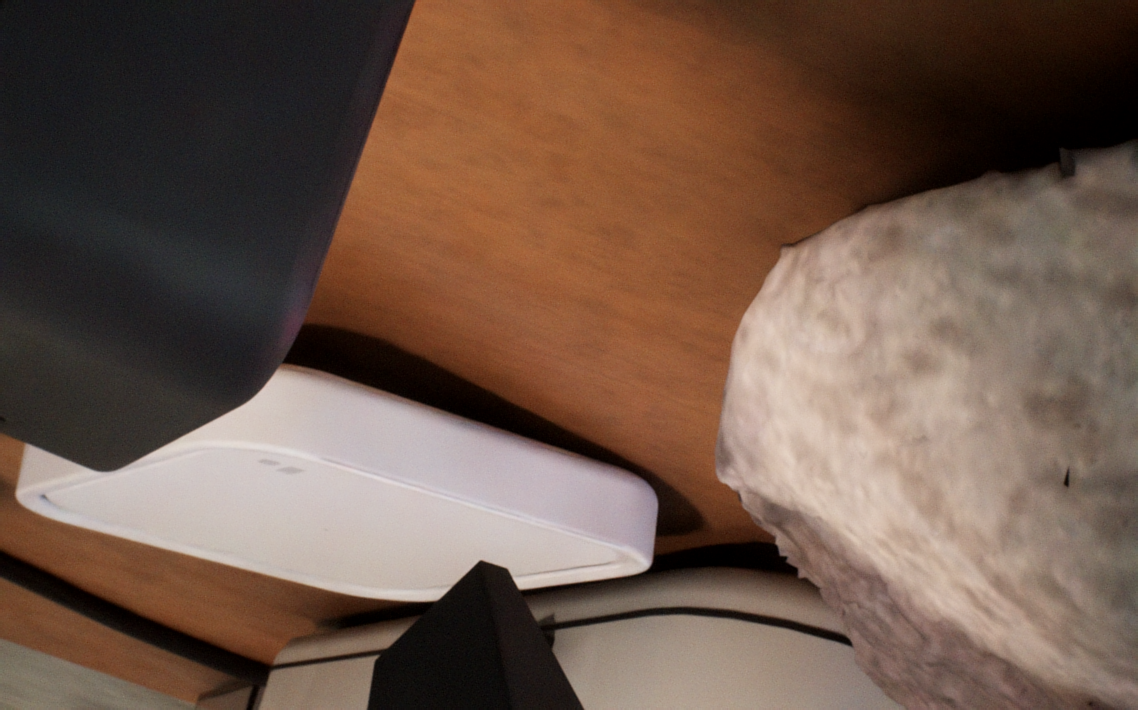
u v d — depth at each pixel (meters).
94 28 0.090
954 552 0.185
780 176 0.215
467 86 0.215
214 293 0.090
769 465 0.203
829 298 0.193
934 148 0.201
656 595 0.340
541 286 0.262
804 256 0.197
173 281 0.090
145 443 0.105
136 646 0.629
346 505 0.310
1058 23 0.174
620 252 0.245
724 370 0.273
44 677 0.746
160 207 0.089
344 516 0.318
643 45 0.197
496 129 0.222
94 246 0.088
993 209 0.178
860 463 0.191
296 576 0.372
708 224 0.231
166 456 0.287
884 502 0.190
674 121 0.210
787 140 0.207
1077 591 0.172
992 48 0.180
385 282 0.275
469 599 0.089
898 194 0.212
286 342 0.093
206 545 0.356
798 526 0.212
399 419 0.289
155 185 0.090
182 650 0.578
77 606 0.557
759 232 0.230
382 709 0.093
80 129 0.088
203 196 0.091
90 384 0.097
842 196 0.216
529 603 0.384
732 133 0.209
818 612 0.325
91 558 0.513
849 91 0.195
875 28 0.183
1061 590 0.174
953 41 0.181
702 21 0.190
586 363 0.284
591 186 0.230
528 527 0.310
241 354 0.092
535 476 0.304
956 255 0.180
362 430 0.284
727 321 0.257
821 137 0.205
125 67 0.090
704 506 0.332
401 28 0.099
